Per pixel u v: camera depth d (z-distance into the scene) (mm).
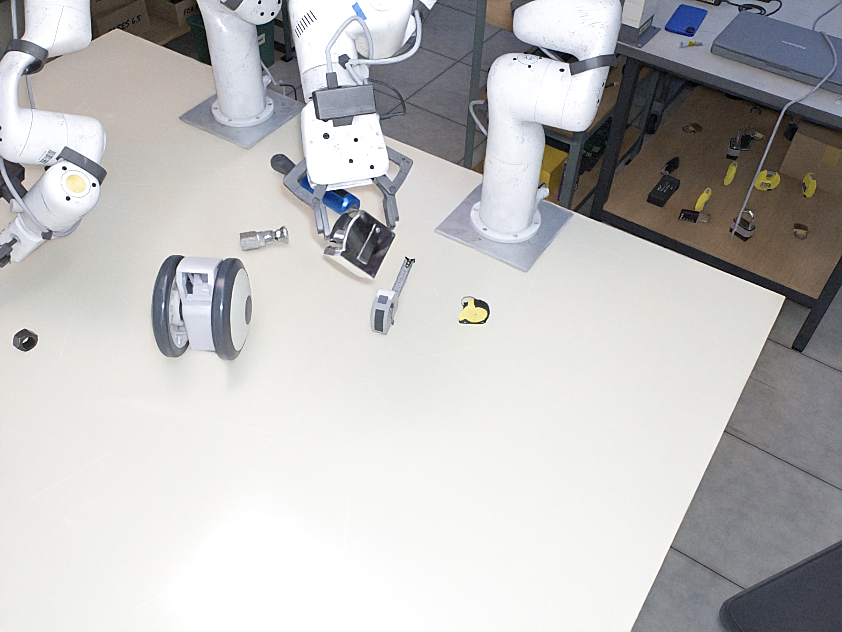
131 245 1364
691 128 2709
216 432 1105
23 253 1204
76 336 1219
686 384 1188
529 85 1181
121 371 1174
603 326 1264
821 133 2453
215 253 1356
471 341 1235
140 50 1817
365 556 985
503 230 1381
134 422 1112
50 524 1002
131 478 1051
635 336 1252
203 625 920
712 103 2839
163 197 1456
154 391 1151
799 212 2424
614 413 1147
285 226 1409
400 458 1084
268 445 1093
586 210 2744
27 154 1068
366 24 965
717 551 1879
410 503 1037
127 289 1291
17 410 1121
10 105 1042
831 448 2090
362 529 1010
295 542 995
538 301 1299
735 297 1318
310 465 1072
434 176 1522
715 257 2297
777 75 1929
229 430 1108
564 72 1174
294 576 964
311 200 970
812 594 1322
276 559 979
